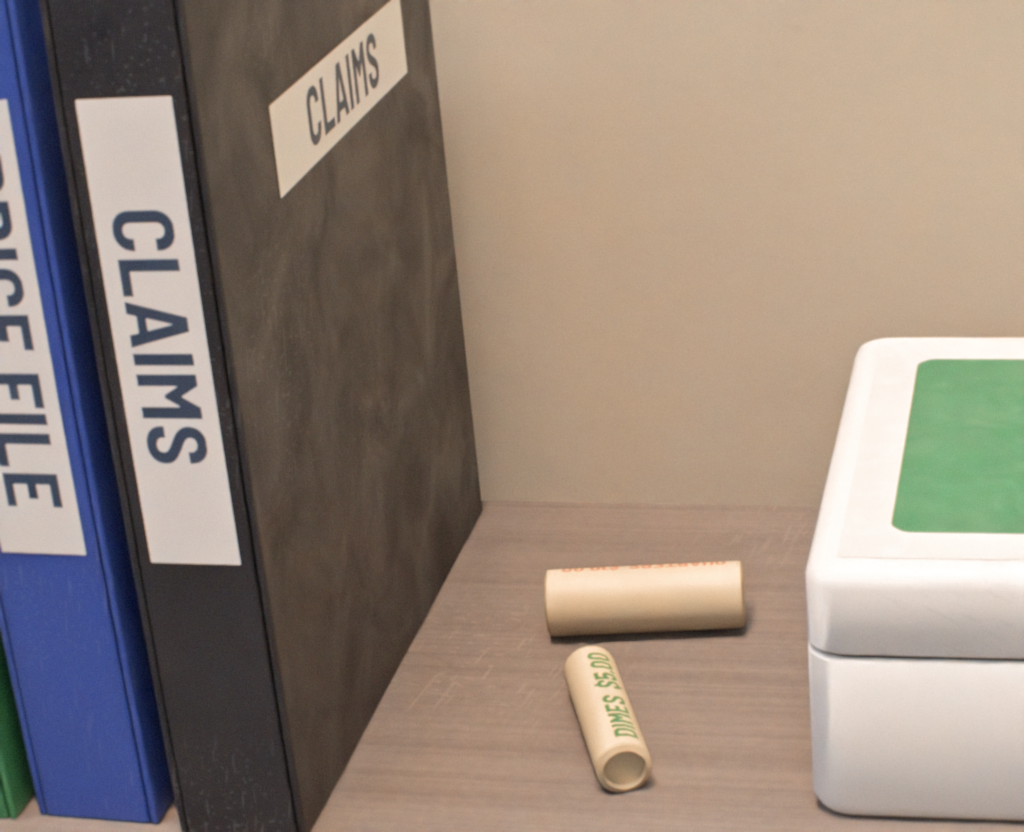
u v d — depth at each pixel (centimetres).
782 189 91.4
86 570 72.2
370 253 80.7
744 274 93.2
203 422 68.6
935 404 80.0
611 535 93.3
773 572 89.0
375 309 81.3
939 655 69.4
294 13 72.5
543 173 93.3
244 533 69.9
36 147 66.6
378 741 79.8
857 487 74.3
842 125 89.8
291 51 72.2
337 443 77.2
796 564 89.4
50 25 64.5
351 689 78.9
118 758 75.1
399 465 84.4
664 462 97.5
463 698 82.1
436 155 88.9
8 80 65.8
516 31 91.1
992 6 86.5
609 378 96.4
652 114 91.3
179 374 68.1
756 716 79.1
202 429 68.7
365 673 80.5
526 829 73.8
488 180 94.0
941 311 92.0
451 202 94.8
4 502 71.9
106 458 71.6
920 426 78.3
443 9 91.4
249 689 72.3
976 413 78.9
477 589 89.9
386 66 82.2
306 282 74.0
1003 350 84.0
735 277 93.4
